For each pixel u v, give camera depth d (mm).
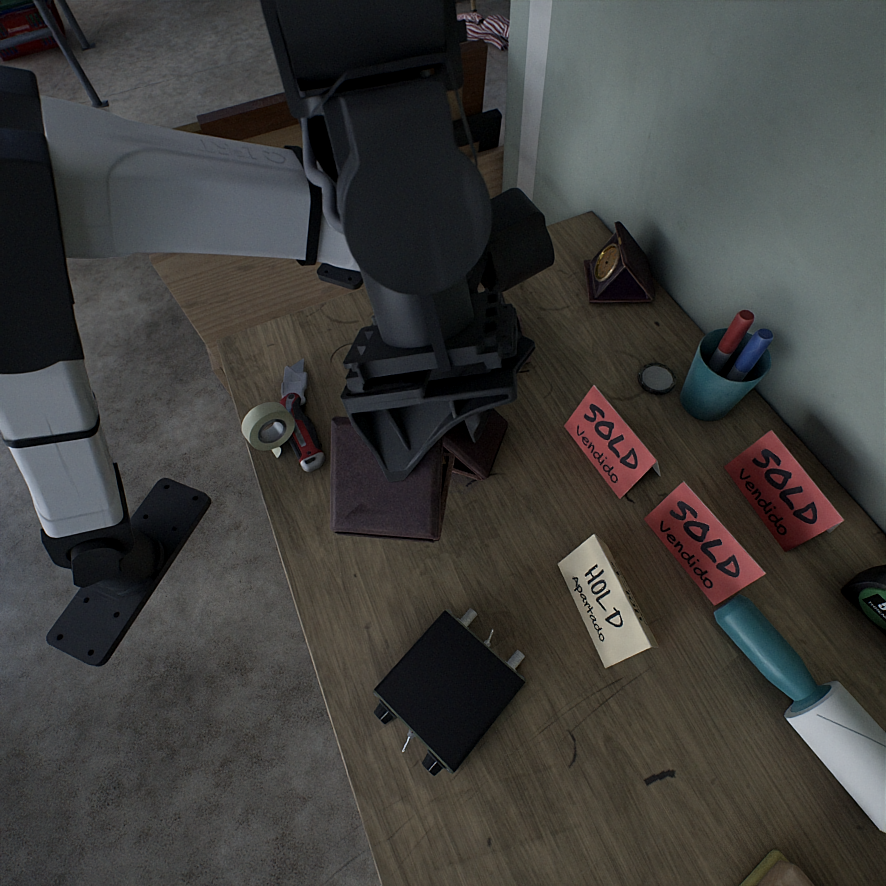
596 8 661
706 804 456
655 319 721
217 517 1586
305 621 545
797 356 585
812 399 589
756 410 645
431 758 456
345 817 1211
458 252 211
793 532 549
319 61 224
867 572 516
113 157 249
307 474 627
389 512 380
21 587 1504
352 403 309
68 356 310
